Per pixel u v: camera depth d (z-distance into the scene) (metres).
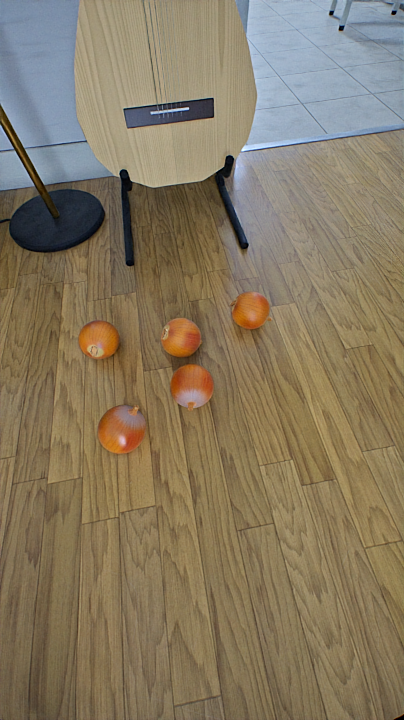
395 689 0.335
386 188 0.824
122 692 0.344
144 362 0.567
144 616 0.376
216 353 0.571
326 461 0.462
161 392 0.534
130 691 0.344
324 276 0.663
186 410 0.514
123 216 0.774
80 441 0.493
